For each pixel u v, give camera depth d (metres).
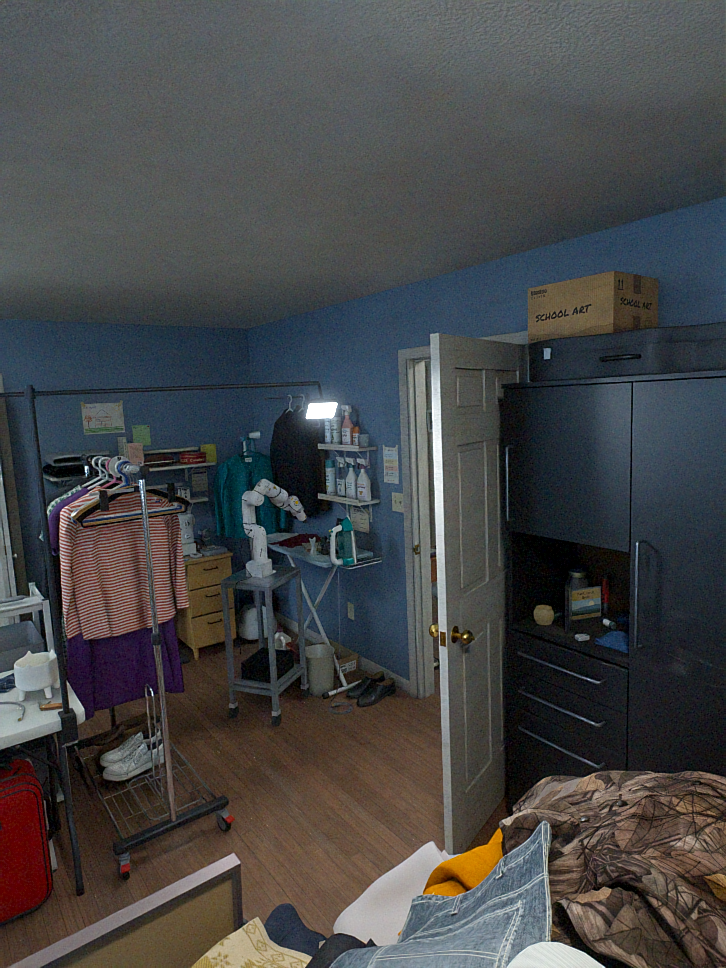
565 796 1.020
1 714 2.207
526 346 2.742
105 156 1.521
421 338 3.329
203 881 1.142
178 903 1.139
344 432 3.840
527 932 0.714
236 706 3.573
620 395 1.938
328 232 2.283
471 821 2.467
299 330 4.332
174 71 1.153
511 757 2.498
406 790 2.842
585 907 0.723
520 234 2.431
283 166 1.634
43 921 2.195
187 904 1.152
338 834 2.572
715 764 1.828
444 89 1.264
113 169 1.604
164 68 1.141
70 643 2.705
